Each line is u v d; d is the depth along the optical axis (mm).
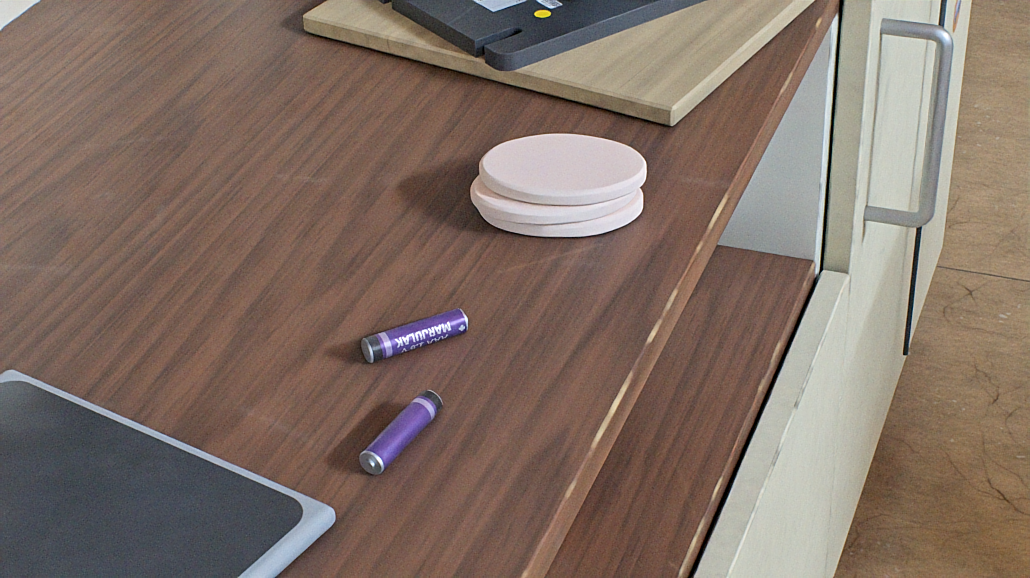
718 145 861
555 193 784
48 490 650
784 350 1045
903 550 1436
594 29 930
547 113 894
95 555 620
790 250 1102
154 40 980
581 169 799
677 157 852
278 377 718
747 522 917
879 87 1083
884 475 1513
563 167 801
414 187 838
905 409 1587
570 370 714
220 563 614
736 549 900
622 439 959
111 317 757
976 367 1634
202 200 835
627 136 871
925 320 1699
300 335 741
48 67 957
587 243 792
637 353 722
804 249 1098
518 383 708
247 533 627
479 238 799
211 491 646
